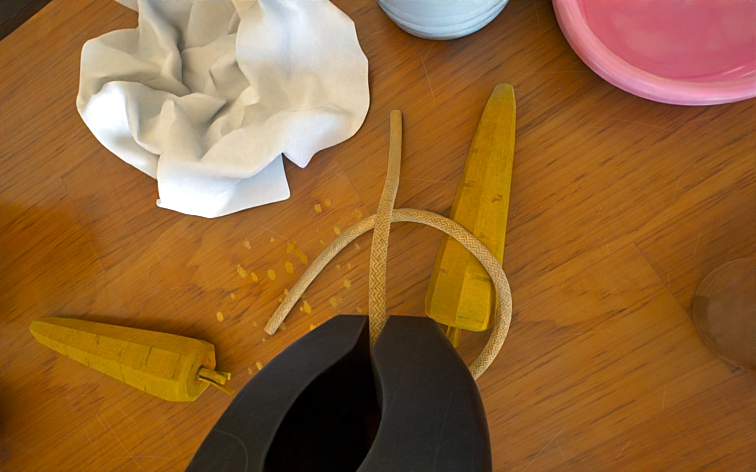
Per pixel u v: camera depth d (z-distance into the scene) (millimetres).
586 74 211
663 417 194
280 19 211
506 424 206
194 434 238
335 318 149
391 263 223
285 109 233
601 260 204
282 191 237
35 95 277
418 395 104
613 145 206
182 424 239
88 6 274
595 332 202
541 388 204
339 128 226
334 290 228
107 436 248
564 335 204
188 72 249
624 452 196
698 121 200
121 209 258
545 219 210
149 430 243
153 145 215
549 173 211
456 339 195
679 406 193
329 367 119
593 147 208
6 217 274
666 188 200
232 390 218
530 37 218
